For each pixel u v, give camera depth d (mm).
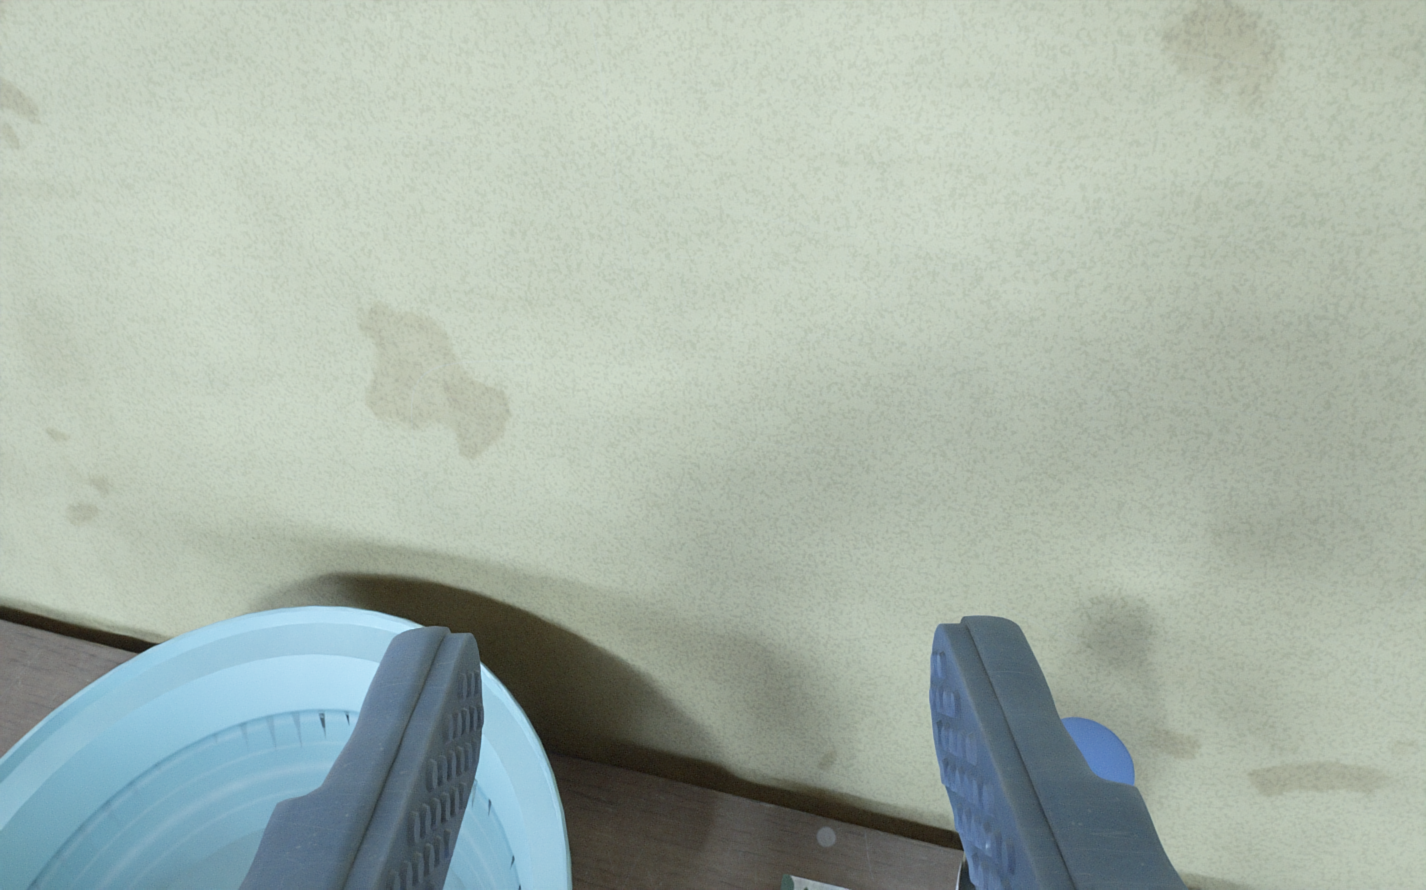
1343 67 327
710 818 571
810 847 558
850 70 368
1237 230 363
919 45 357
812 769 577
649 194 414
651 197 415
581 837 568
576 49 390
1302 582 431
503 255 448
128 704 513
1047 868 108
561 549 536
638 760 614
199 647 529
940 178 380
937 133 372
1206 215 363
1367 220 350
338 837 113
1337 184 346
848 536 481
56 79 460
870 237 399
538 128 411
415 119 424
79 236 507
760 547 499
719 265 423
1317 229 356
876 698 534
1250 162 350
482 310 467
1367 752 470
